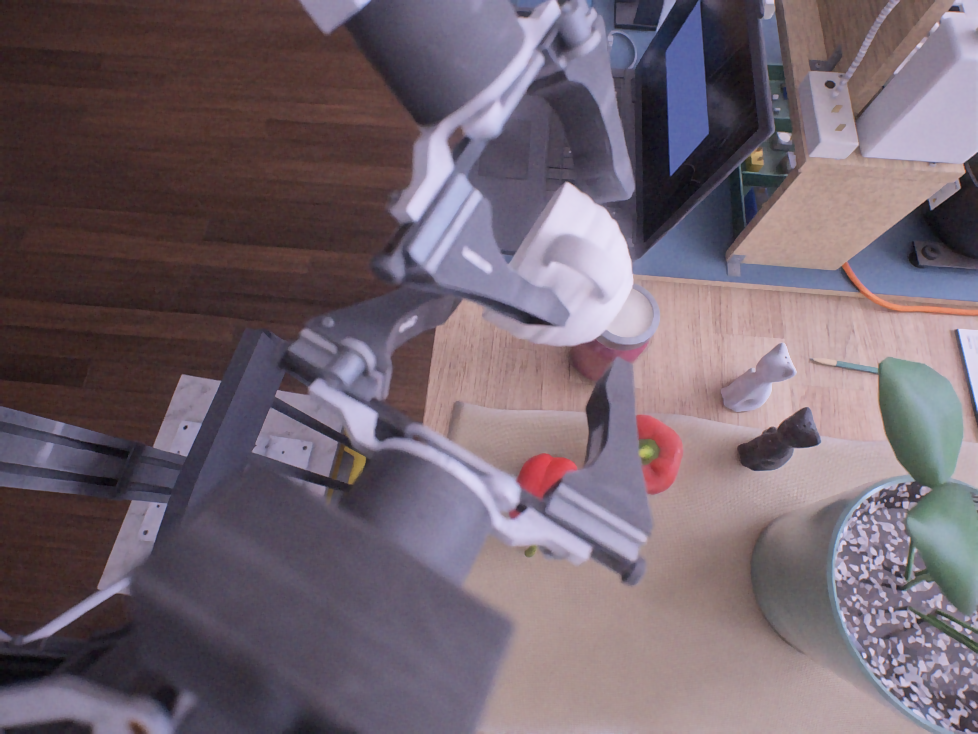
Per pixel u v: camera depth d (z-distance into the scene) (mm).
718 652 513
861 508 424
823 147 468
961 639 344
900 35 422
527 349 629
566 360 624
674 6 649
